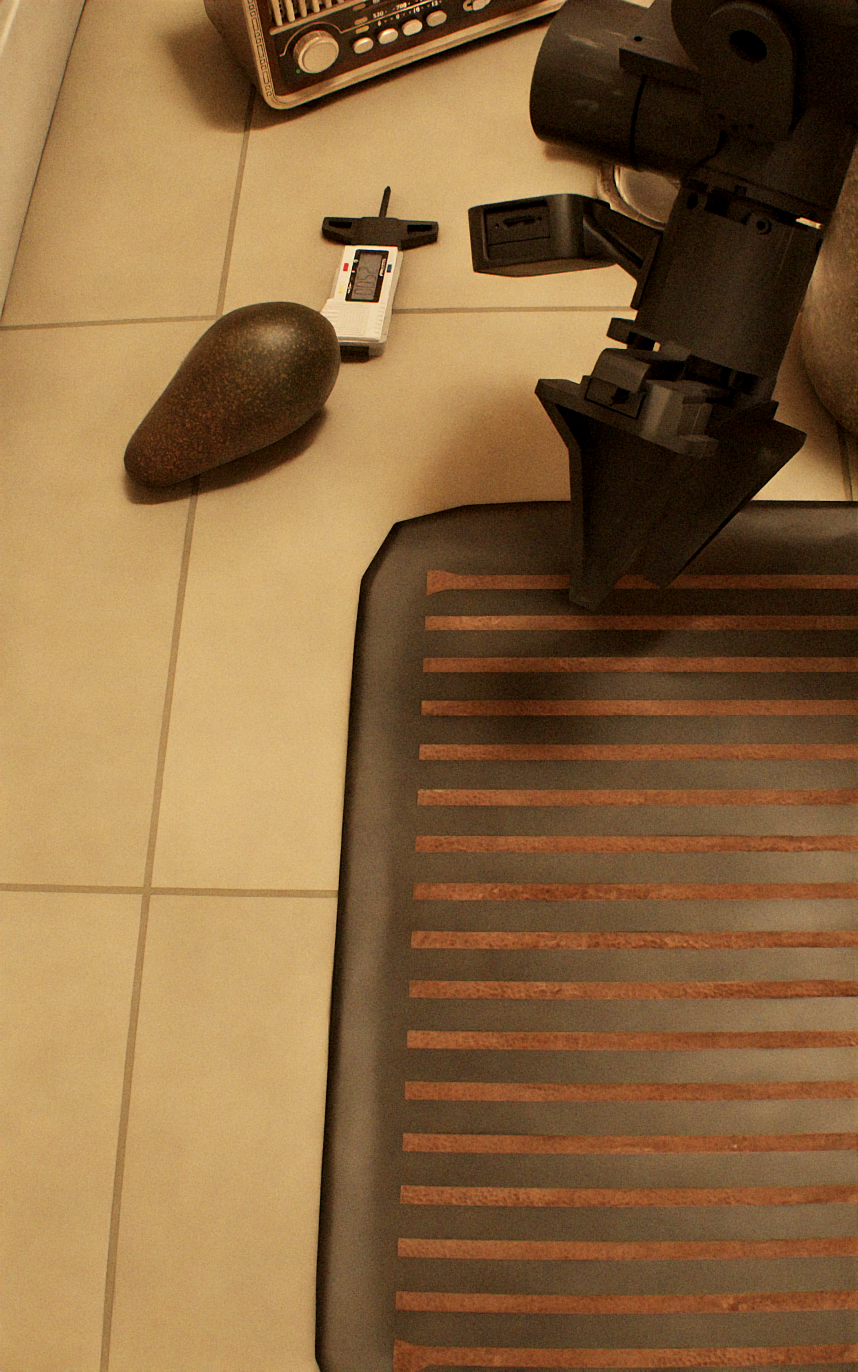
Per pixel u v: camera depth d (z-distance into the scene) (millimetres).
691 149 561
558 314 802
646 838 668
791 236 559
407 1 850
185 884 679
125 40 930
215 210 854
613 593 722
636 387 525
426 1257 598
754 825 667
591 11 565
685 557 655
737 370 575
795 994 632
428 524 747
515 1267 593
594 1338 578
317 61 847
